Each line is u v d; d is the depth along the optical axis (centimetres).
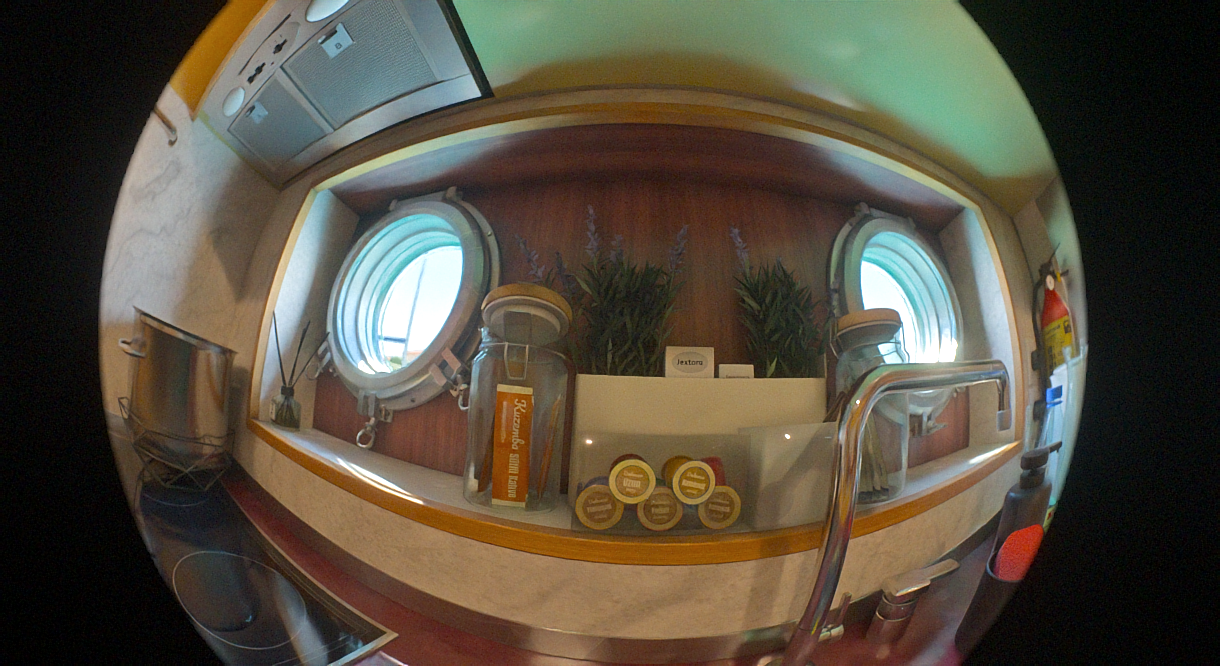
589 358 36.9
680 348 34.2
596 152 41.6
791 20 17.4
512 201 48.9
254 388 30.7
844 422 16.0
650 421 31.9
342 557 21.8
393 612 18.3
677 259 42.6
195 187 18.4
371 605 17.8
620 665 16.7
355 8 14.0
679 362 33.8
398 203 49.2
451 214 45.7
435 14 19.2
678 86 31.7
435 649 15.0
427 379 39.6
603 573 20.2
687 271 42.0
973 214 24.4
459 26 23.1
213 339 30.4
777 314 33.6
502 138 38.8
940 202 29.6
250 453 27.4
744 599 17.8
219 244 29.6
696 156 40.1
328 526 23.3
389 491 23.9
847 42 16.5
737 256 41.7
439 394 42.0
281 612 8.7
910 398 29.3
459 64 27.3
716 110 30.3
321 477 24.8
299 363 41.7
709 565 19.3
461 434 40.1
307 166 38.4
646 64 29.1
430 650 14.6
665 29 23.6
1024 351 14.5
